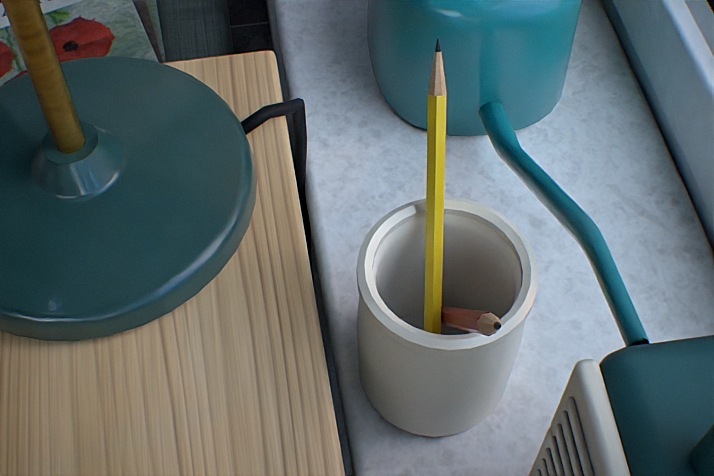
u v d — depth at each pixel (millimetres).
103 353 392
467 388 387
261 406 379
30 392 382
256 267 416
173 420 375
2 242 396
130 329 392
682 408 286
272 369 388
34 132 426
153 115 434
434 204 382
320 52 565
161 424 374
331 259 483
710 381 291
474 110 508
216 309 404
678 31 498
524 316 364
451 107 507
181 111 438
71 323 382
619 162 519
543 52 484
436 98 365
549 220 497
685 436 281
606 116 537
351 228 494
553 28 473
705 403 287
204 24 889
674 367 294
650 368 294
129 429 373
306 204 546
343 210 500
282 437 372
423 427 418
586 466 291
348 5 587
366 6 587
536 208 501
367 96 545
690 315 465
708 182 487
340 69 557
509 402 440
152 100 440
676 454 278
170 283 390
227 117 439
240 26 1412
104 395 381
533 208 501
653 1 521
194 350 393
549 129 532
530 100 510
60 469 364
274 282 411
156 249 396
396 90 520
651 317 464
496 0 459
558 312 466
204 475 363
